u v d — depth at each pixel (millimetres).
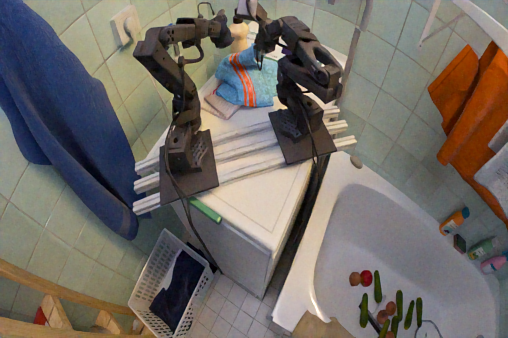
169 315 1081
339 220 1039
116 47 440
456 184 551
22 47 151
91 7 302
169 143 364
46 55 199
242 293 1187
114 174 479
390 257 1036
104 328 685
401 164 716
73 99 292
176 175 421
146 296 1053
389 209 837
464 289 722
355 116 726
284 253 1280
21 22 128
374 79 570
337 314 1003
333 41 569
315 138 456
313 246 720
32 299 351
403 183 768
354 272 1035
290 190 434
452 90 297
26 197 303
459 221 586
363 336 938
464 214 551
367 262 1106
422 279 956
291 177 447
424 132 551
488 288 558
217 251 759
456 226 613
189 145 393
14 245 278
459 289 757
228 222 420
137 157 724
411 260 940
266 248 399
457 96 294
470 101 250
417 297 985
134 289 933
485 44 219
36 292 368
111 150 436
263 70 559
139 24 447
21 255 305
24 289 319
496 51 148
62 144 350
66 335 340
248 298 1175
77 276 556
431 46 355
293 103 422
